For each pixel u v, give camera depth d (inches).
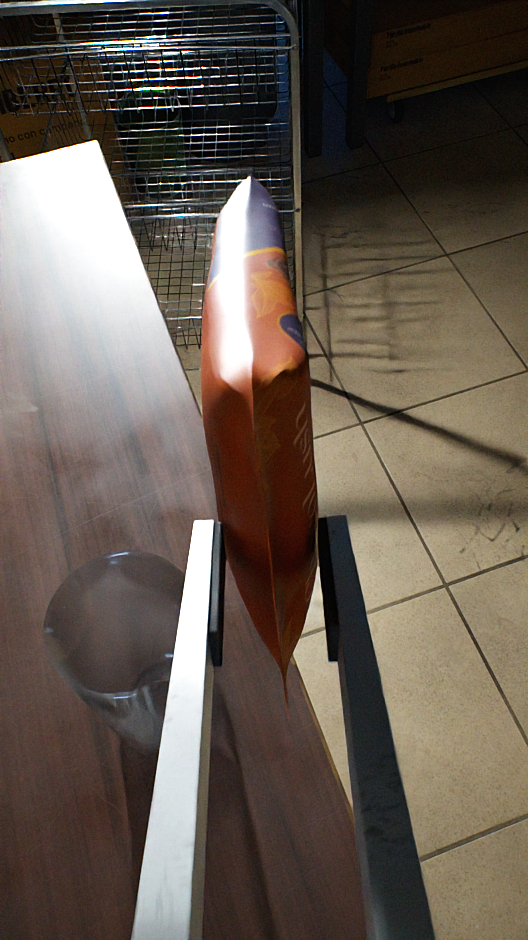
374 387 65.11
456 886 44.79
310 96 76.37
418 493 59.28
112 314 23.09
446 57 78.47
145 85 91.43
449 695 50.80
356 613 5.91
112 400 21.30
